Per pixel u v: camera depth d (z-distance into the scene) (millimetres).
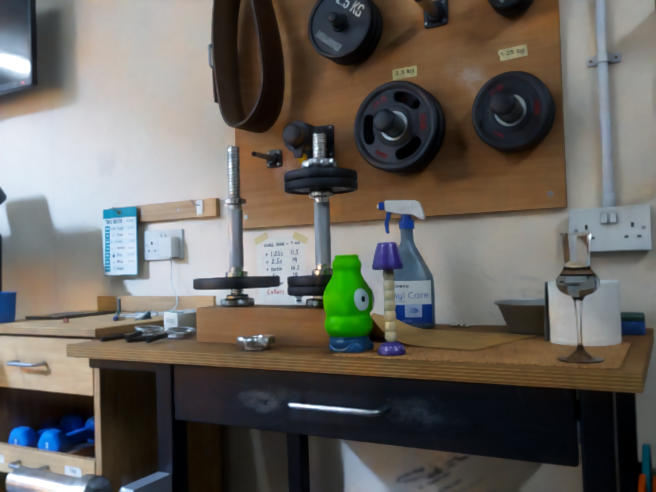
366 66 1505
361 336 972
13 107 2166
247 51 1672
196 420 1096
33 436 1552
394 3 1471
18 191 2150
